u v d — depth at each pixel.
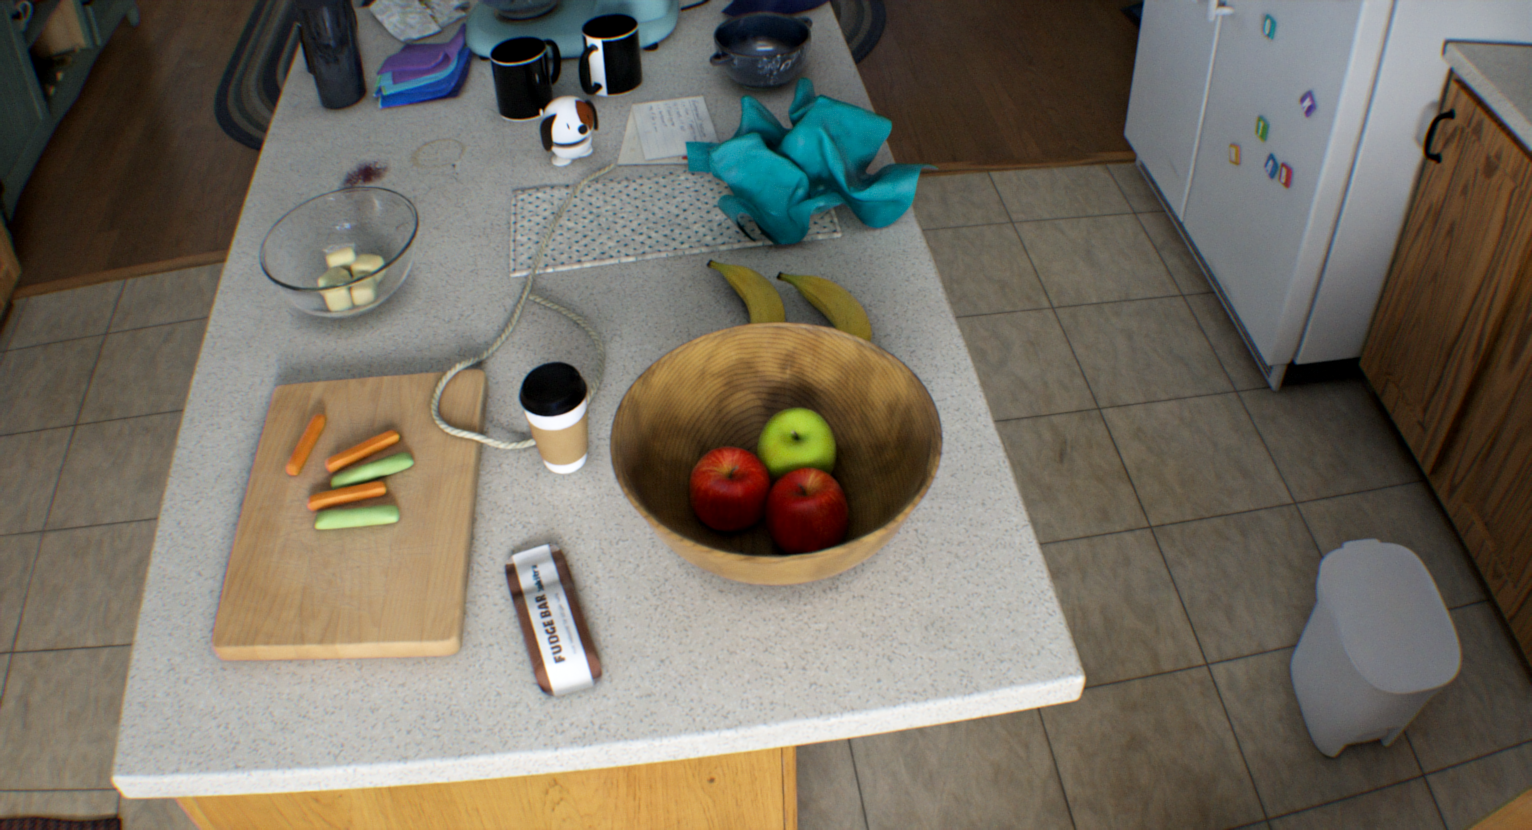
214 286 2.960
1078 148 3.326
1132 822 1.941
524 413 1.323
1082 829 1.937
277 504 1.202
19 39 3.077
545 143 1.619
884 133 1.594
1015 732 2.074
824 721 1.061
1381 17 1.963
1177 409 2.616
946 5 3.933
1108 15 3.911
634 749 1.046
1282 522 2.388
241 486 1.249
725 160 1.524
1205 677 2.138
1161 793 1.977
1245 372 2.696
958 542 1.195
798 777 2.021
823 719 1.061
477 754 1.031
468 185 1.628
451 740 1.041
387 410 1.297
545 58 1.703
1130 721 2.081
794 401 1.273
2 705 2.058
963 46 3.730
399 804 1.124
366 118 1.766
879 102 3.486
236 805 1.096
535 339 1.406
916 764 2.035
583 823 1.192
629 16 1.761
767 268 1.490
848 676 1.090
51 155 3.492
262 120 3.526
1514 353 1.951
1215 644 2.188
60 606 2.238
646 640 1.119
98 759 1.992
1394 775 1.966
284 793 1.088
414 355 1.390
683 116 1.731
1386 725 1.897
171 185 3.308
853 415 1.255
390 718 1.054
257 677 1.080
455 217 1.577
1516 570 2.002
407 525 1.184
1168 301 2.868
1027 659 1.099
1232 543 2.354
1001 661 1.098
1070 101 3.504
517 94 1.708
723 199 1.494
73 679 2.114
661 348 1.392
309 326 1.431
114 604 2.248
